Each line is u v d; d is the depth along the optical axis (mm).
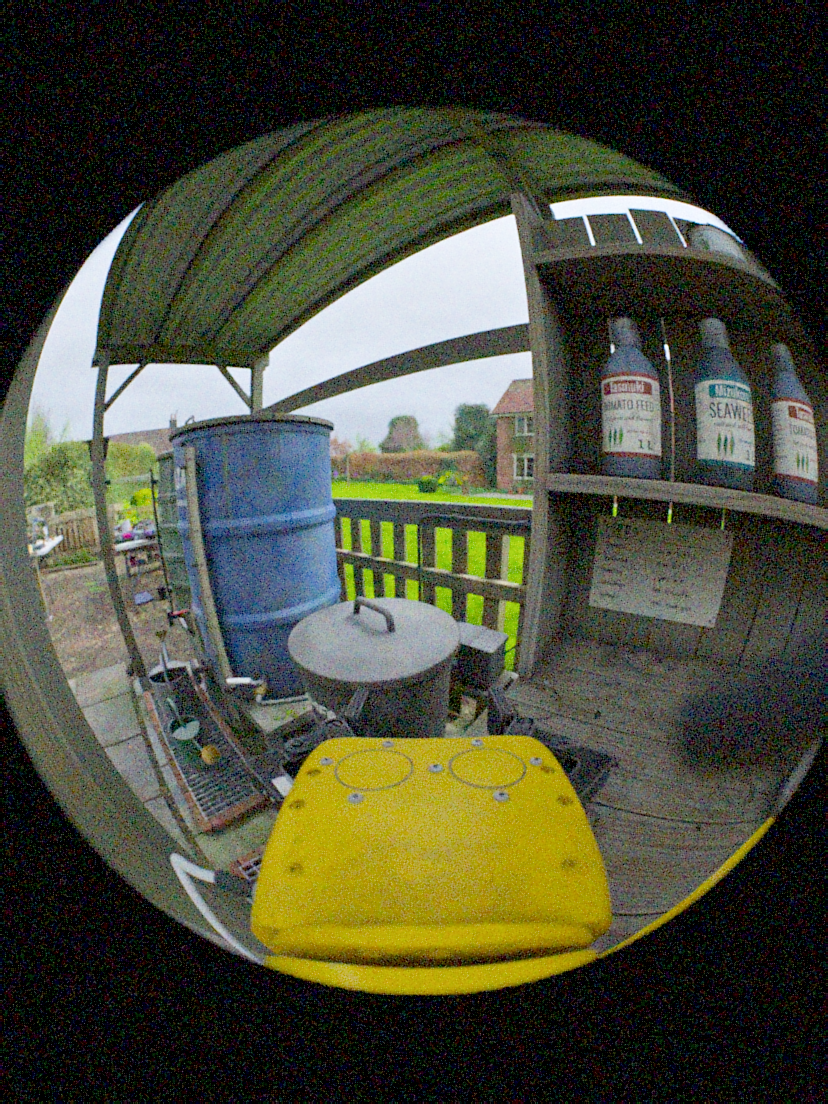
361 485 21080
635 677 431
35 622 80
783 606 318
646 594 492
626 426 346
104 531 1197
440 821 68
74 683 1234
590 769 105
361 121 246
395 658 576
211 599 820
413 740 120
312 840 60
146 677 1421
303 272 1113
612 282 310
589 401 491
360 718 158
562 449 441
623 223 319
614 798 233
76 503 5651
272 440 818
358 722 152
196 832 687
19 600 63
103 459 1131
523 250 319
